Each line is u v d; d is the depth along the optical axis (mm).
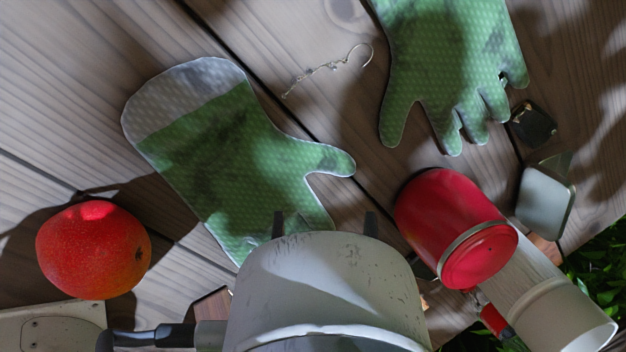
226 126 334
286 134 363
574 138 525
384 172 443
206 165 342
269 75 333
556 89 461
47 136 301
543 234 527
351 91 369
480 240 384
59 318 386
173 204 373
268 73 332
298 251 161
